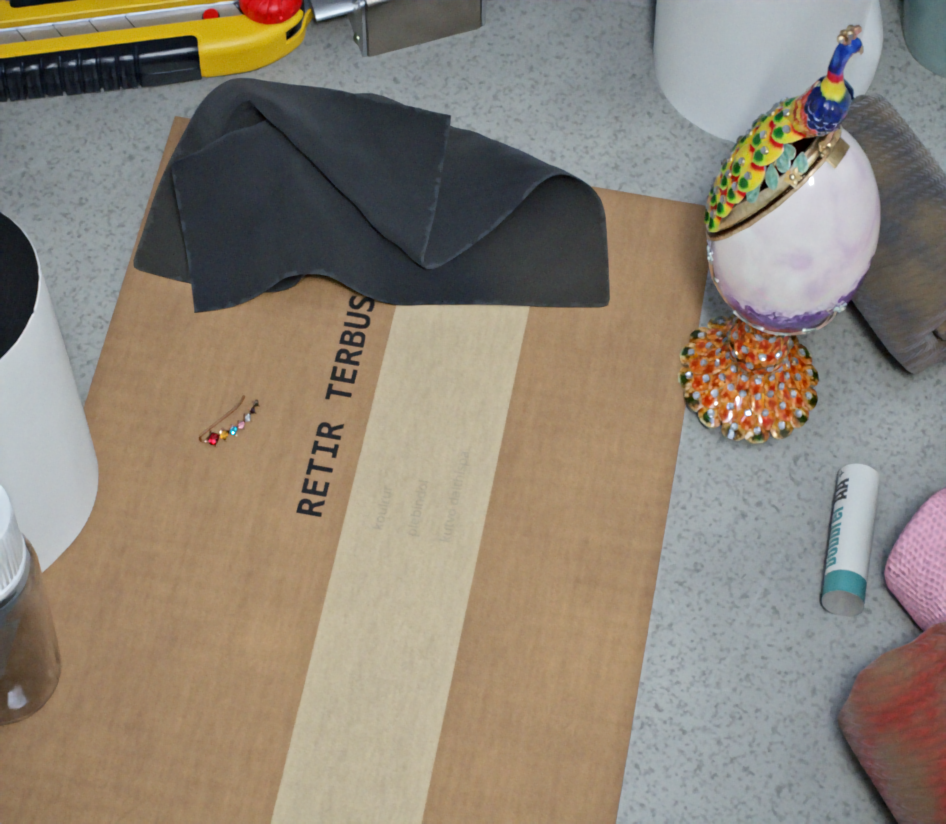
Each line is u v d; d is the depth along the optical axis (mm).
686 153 987
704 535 898
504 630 874
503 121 995
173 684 863
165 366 930
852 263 839
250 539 892
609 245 958
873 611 882
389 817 838
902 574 862
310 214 937
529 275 949
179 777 845
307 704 859
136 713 857
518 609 878
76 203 974
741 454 916
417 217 950
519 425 917
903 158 916
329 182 955
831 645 876
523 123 994
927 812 797
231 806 839
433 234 958
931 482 910
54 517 873
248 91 954
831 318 859
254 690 862
